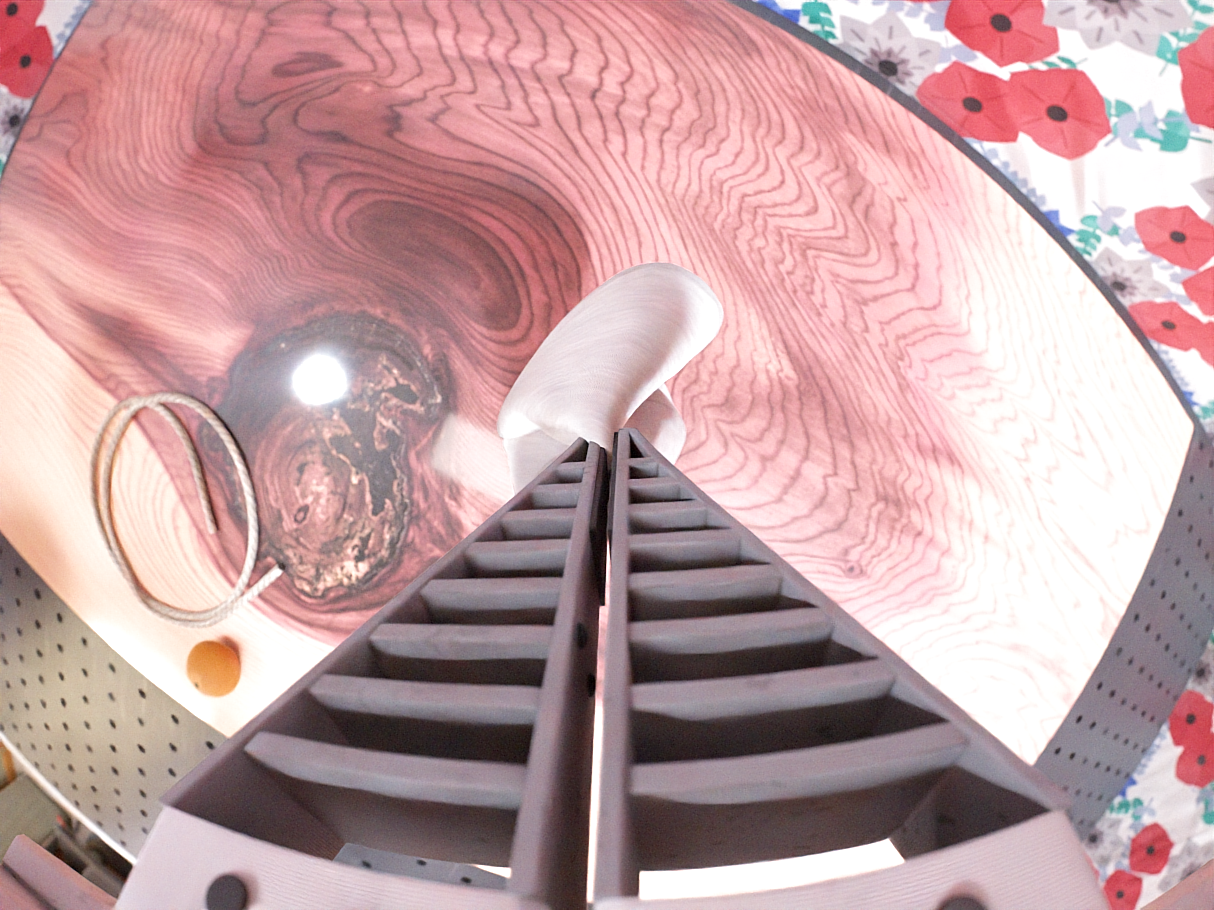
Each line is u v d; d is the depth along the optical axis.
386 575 0.353
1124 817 0.426
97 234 0.298
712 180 0.324
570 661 0.051
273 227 0.313
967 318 0.344
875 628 0.376
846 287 0.337
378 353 0.331
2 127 0.239
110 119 0.279
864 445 0.354
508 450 0.337
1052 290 0.343
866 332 0.342
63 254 0.296
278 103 0.296
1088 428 0.362
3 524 0.328
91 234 0.297
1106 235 0.297
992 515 0.368
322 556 0.349
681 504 0.079
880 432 0.353
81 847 1.099
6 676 0.358
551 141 0.315
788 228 0.330
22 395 0.312
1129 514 0.379
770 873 0.414
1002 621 0.384
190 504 0.338
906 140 0.322
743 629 0.052
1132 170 0.220
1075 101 0.211
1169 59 0.126
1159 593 0.403
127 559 0.342
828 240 0.332
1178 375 0.356
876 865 0.424
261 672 0.361
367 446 0.339
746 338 0.340
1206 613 0.420
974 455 0.359
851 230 0.332
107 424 0.321
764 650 0.053
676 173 0.322
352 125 0.305
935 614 0.377
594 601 0.076
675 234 0.328
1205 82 0.116
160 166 0.295
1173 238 0.236
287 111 0.298
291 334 0.325
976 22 0.210
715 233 0.329
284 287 0.320
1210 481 0.388
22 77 0.226
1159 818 0.368
